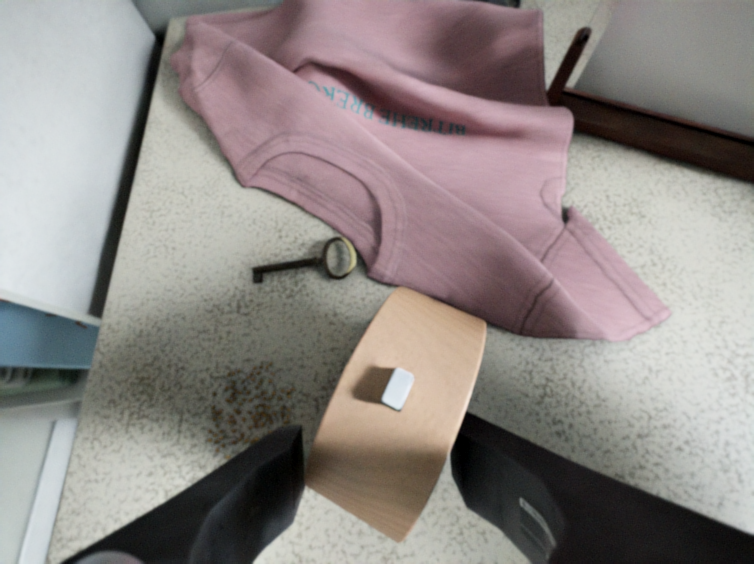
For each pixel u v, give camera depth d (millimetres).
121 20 335
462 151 264
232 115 278
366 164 244
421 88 245
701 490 171
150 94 365
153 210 265
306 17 281
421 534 171
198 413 201
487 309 207
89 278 259
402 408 103
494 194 246
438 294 216
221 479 91
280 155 258
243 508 89
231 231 253
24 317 330
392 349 111
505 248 202
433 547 168
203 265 242
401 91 249
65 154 252
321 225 250
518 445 99
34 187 226
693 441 180
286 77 255
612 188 247
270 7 367
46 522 935
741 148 242
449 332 120
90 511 184
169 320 227
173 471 190
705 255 221
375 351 111
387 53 291
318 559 169
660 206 238
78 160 263
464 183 252
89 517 183
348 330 216
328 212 246
